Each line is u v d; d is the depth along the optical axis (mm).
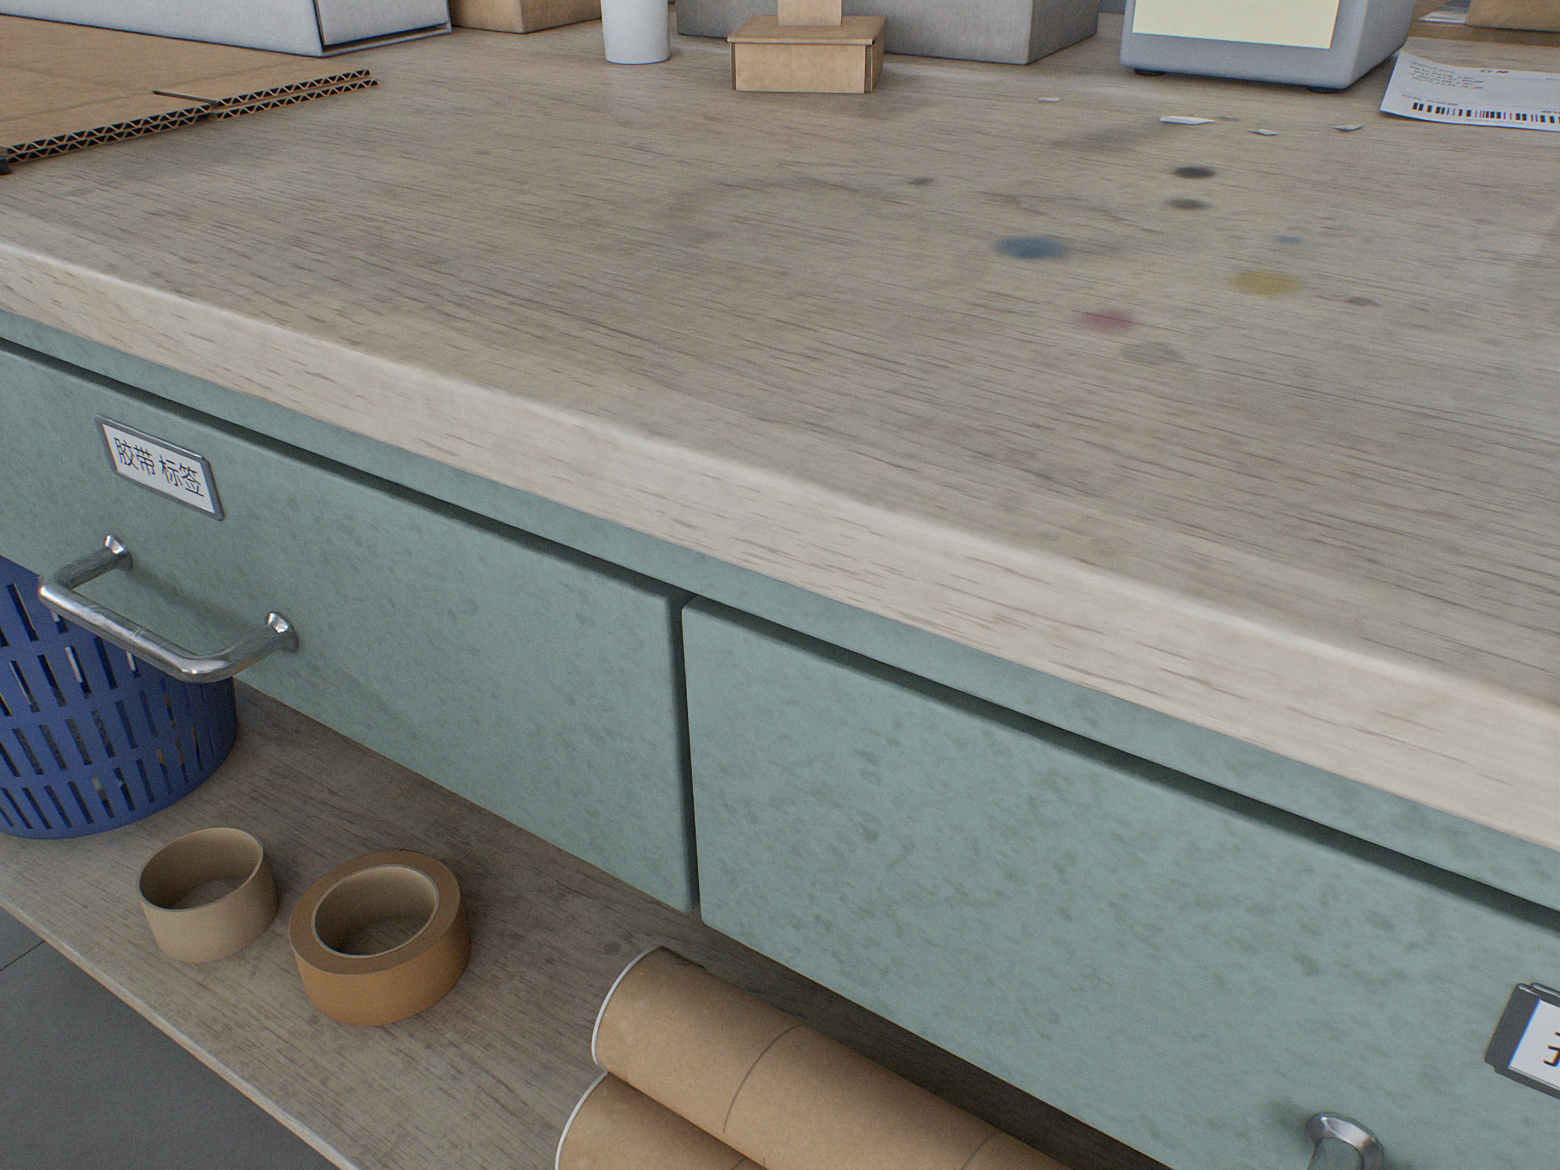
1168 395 269
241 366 329
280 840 939
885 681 289
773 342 298
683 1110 640
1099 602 212
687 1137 650
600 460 266
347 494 380
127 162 453
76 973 1088
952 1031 333
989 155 446
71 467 481
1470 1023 241
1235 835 252
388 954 784
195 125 503
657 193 409
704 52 628
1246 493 232
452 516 358
